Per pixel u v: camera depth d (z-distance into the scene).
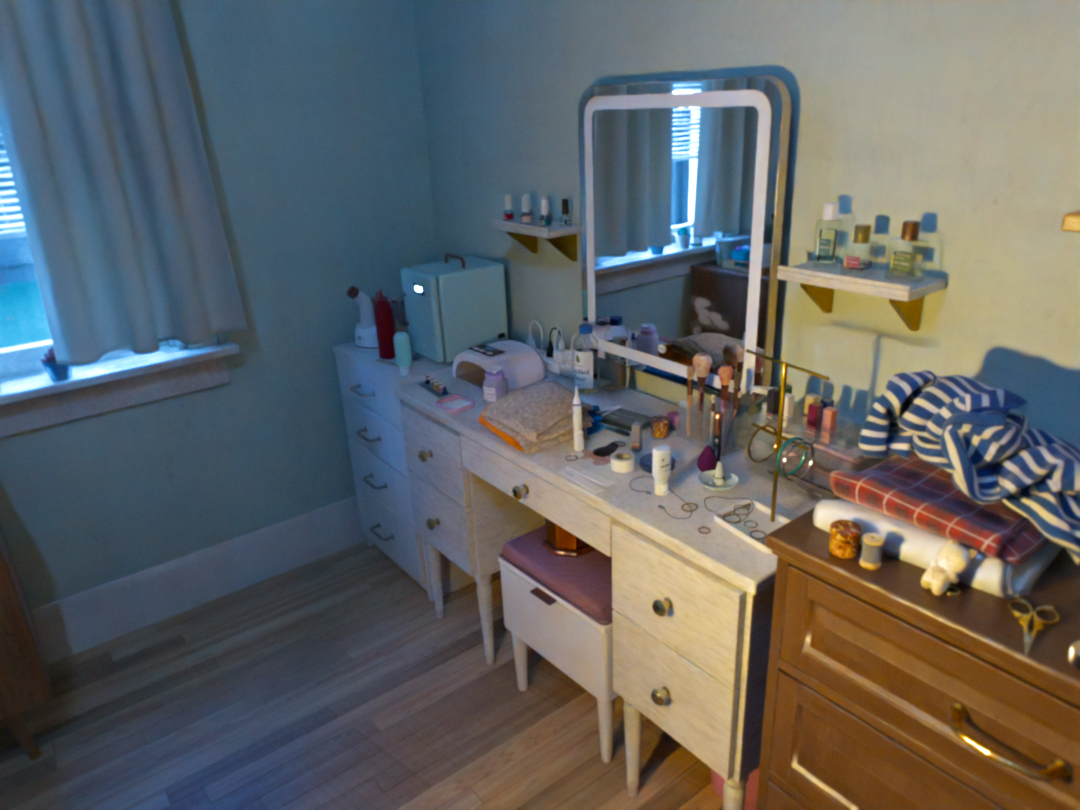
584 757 1.829
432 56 2.362
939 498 1.069
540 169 2.093
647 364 1.863
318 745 1.895
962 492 1.084
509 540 2.031
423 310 2.199
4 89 1.702
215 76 2.084
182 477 2.324
